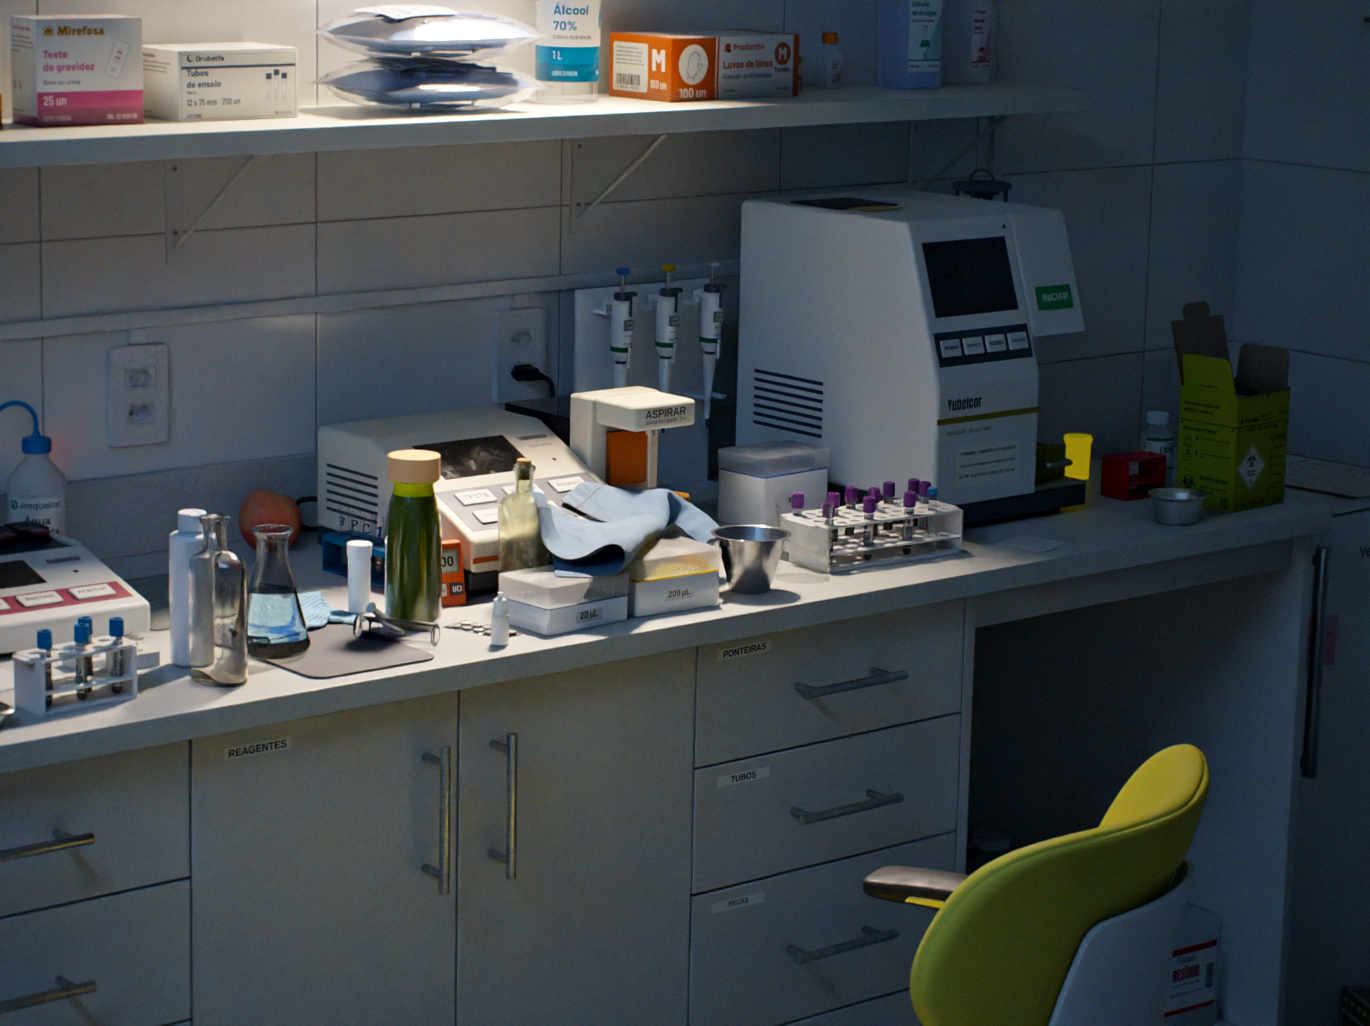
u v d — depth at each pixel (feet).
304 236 14.000
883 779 13.660
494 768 12.299
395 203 14.277
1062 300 14.748
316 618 12.464
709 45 14.606
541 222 14.813
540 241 14.827
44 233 13.192
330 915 11.914
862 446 14.598
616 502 13.405
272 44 13.741
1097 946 9.952
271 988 11.796
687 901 13.050
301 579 13.270
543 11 14.274
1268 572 15.404
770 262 14.928
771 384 15.014
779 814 13.302
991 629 16.839
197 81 13.023
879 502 13.932
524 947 12.538
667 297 14.797
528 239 14.781
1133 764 16.191
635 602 12.736
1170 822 10.040
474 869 12.316
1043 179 16.873
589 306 14.739
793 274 14.819
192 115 13.033
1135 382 17.585
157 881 11.404
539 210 14.794
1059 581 14.273
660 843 12.906
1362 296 17.341
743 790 13.150
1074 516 14.854
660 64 14.521
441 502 13.102
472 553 12.932
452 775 12.174
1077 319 14.804
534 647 12.249
